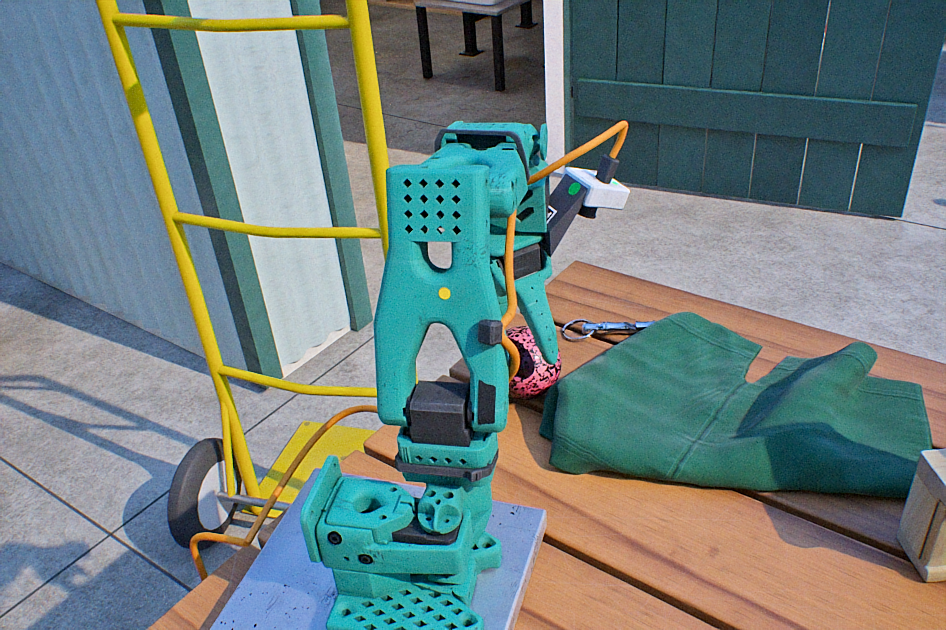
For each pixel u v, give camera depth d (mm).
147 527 1644
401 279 443
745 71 2325
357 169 2942
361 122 3301
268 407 1913
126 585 1533
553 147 2753
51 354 2155
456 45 4011
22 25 1790
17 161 2153
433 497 473
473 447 466
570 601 523
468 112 3299
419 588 499
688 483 595
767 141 2400
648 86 2448
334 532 470
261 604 519
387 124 3263
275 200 1817
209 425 1878
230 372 1438
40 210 2227
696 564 538
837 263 2214
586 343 737
